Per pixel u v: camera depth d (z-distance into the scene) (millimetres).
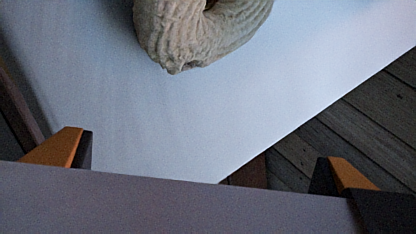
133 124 229
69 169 56
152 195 55
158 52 194
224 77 247
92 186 54
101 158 229
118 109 219
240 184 1210
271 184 1359
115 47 201
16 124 1335
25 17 173
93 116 213
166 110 236
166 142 248
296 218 55
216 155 277
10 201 51
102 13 190
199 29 197
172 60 199
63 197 52
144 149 242
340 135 979
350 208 57
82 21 187
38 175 55
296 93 290
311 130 1052
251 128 283
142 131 235
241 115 271
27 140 1382
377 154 917
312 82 293
